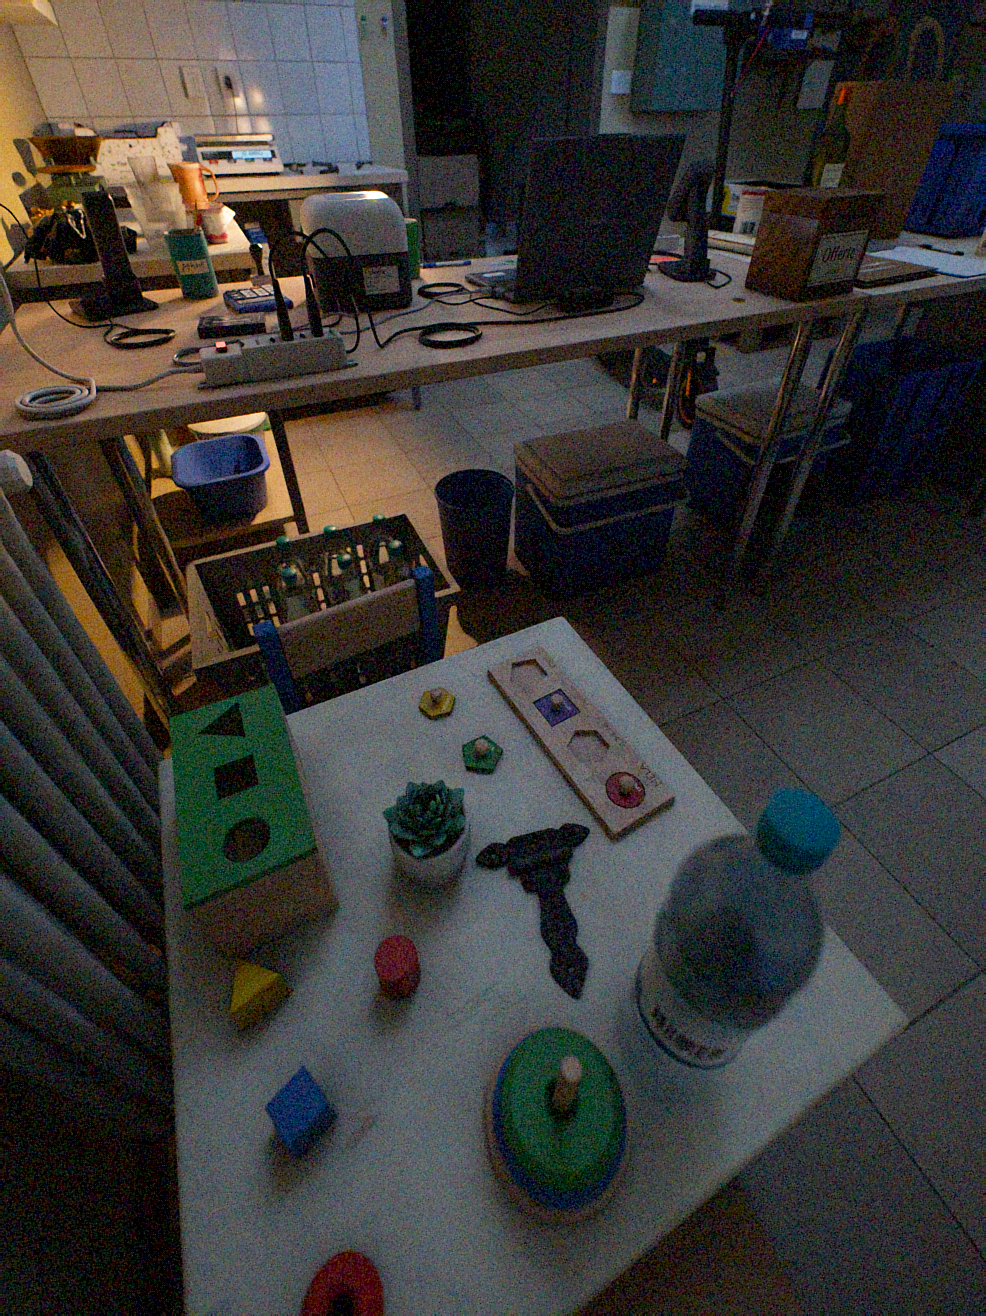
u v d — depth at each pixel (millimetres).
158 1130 684
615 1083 414
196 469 1798
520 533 1768
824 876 1086
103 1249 622
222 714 589
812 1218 753
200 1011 494
